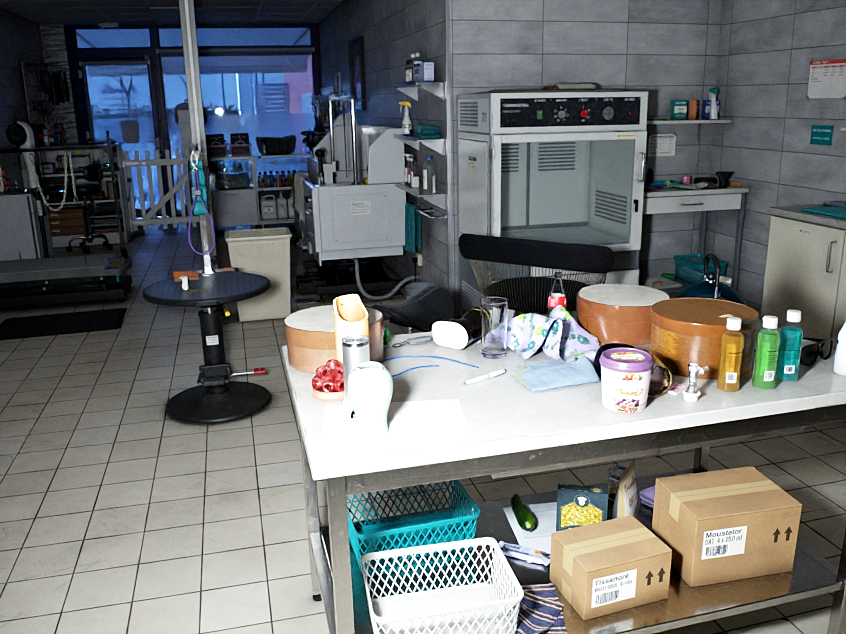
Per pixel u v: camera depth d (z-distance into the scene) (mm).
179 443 3332
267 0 7892
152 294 3434
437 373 1838
